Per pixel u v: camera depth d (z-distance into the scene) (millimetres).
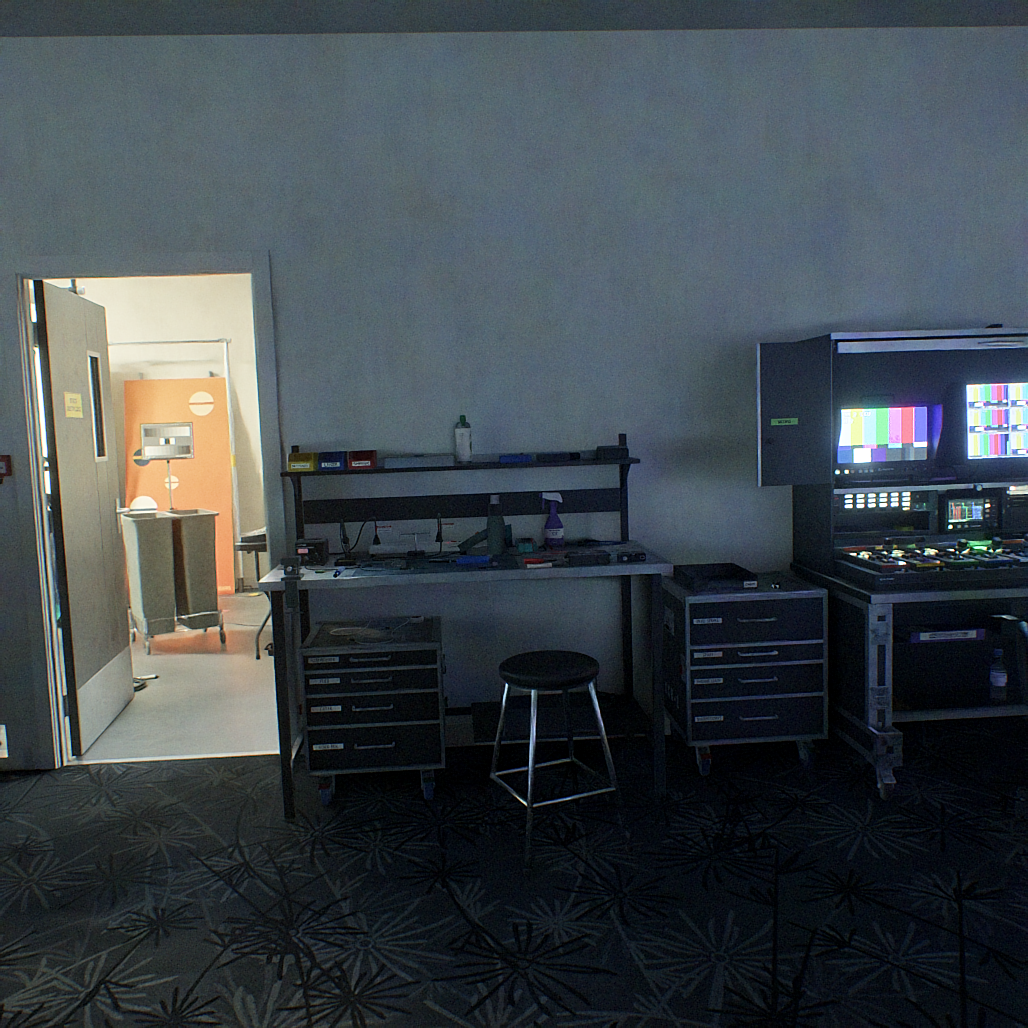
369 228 4015
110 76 3894
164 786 3883
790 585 3858
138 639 6683
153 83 3907
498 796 3657
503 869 3060
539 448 4148
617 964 2506
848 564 3716
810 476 3744
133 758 4229
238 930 2744
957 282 4196
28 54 3866
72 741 4251
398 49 3955
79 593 4340
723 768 3864
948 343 3735
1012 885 2844
